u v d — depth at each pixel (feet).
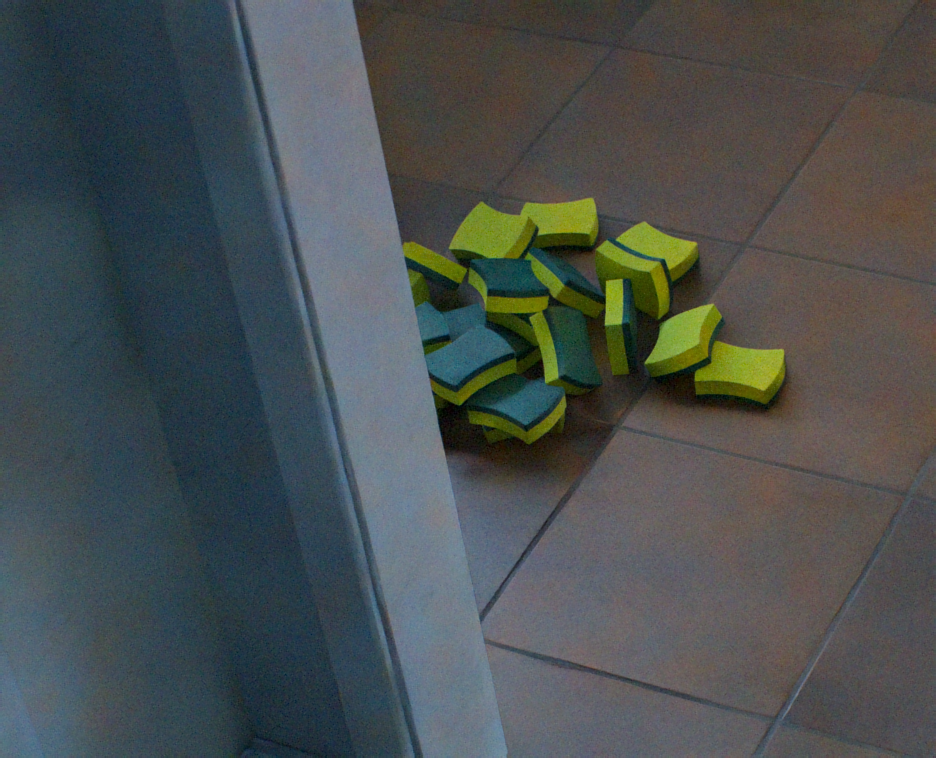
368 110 6.788
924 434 9.321
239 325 6.963
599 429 9.544
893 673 8.514
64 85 6.657
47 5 6.491
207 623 7.848
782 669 8.585
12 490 6.852
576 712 8.555
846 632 8.671
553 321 9.548
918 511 9.043
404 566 7.517
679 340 9.618
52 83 6.612
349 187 6.792
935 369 9.566
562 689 8.636
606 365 9.799
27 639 7.055
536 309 9.767
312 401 6.951
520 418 9.365
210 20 6.198
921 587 8.779
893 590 8.784
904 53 11.056
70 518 7.111
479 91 11.216
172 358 7.184
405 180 10.806
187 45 6.288
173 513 7.556
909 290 9.910
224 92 6.338
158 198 6.778
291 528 7.440
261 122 6.398
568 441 9.516
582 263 10.261
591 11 11.572
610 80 11.158
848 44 11.151
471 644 8.005
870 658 8.574
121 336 7.134
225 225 6.652
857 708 8.423
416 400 7.363
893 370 9.589
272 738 8.195
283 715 8.082
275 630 7.804
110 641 7.412
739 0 11.499
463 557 7.830
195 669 7.845
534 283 9.776
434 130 11.043
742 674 8.590
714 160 10.653
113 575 7.354
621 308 9.687
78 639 7.270
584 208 10.372
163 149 6.647
